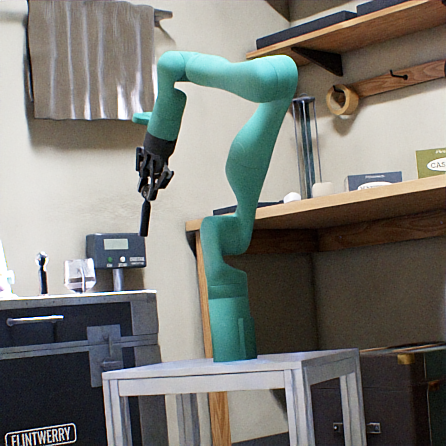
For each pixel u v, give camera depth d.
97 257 3.200
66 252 3.204
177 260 3.515
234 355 2.349
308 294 3.949
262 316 3.767
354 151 3.828
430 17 3.435
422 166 3.011
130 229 3.389
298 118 4.017
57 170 3.213
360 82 3.780
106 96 3.272
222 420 3.471
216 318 2.365
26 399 2.374
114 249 3.248
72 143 3.263
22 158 3.127
